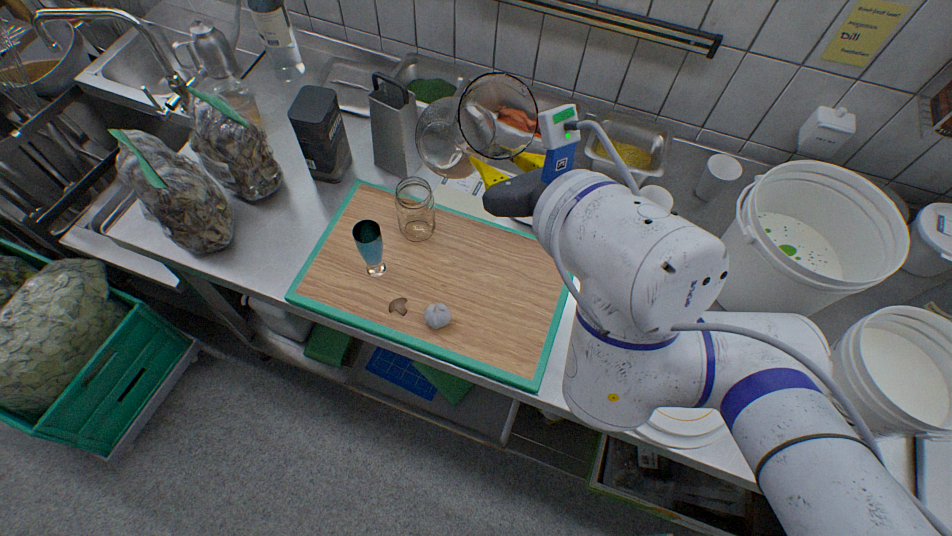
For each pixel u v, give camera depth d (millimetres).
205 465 1671
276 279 1046
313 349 1627
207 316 1706
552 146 496
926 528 334
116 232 1091
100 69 1344
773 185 971
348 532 1588
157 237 1087
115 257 1413
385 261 1048
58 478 1641
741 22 964
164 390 1635
